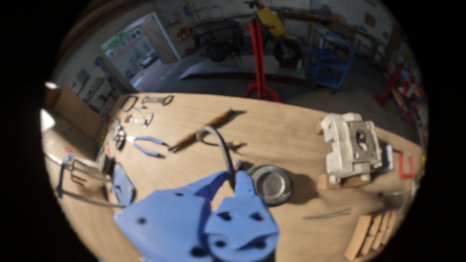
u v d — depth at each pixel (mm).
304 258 79
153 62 4809
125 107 554
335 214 113
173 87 2214
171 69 2928
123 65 4341
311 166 181
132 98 582
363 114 938
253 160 217
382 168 100
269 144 227
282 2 1697
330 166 133
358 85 1182
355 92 1138
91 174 148
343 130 127
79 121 348
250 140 241
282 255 99
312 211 136
